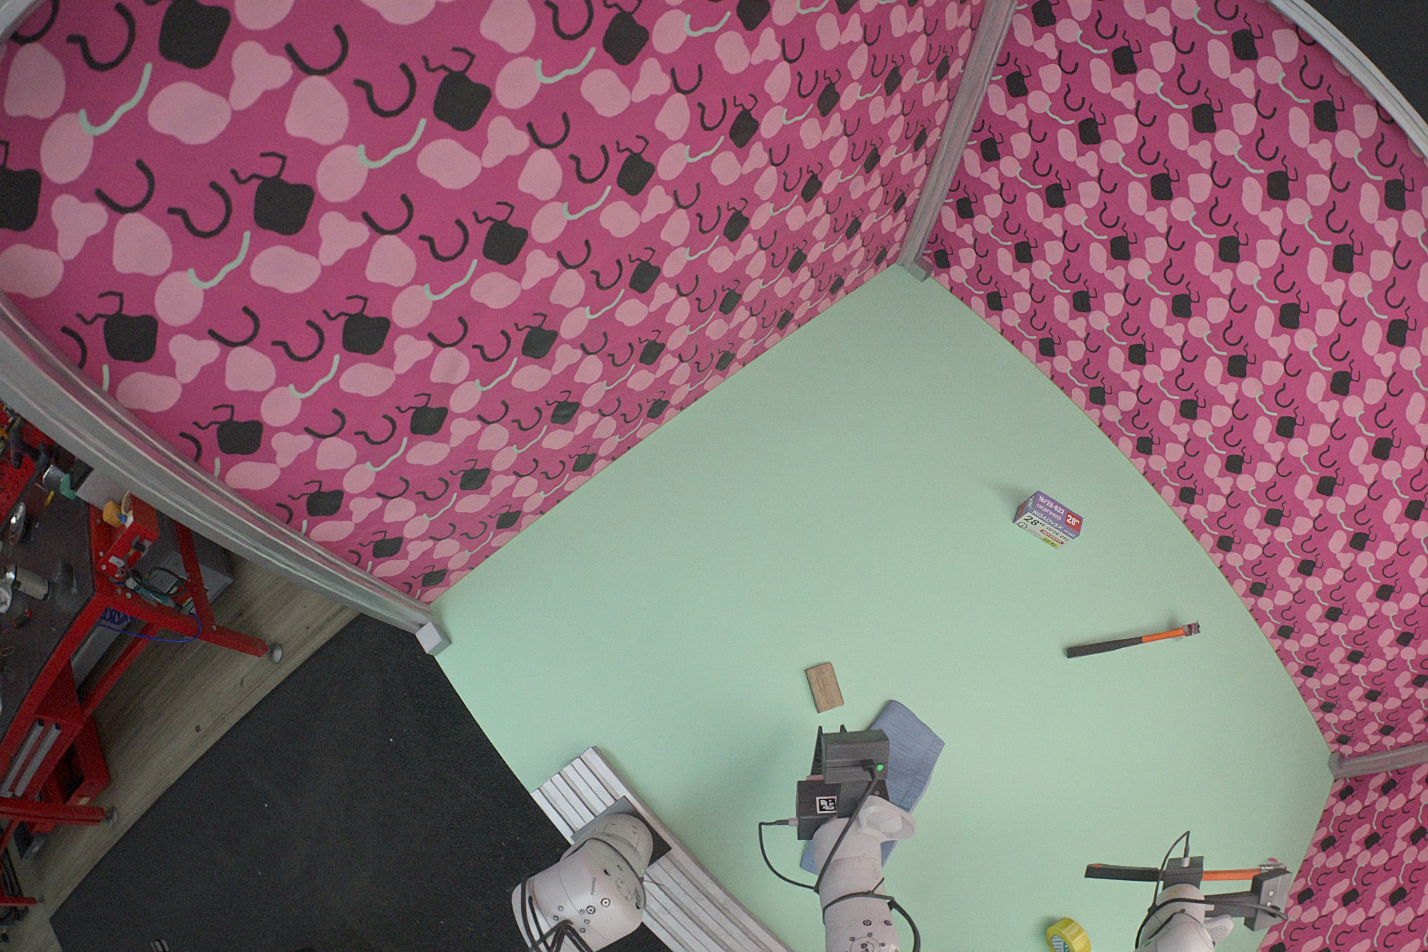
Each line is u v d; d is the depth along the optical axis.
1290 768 0.663
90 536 0.819
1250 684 0.765
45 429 0.174
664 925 0.613
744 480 0.942
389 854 1.320
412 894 1.269
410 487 0.606
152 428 0.287
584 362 0.688
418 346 0.473
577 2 0.311
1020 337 1.066
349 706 1.521
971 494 0.943
